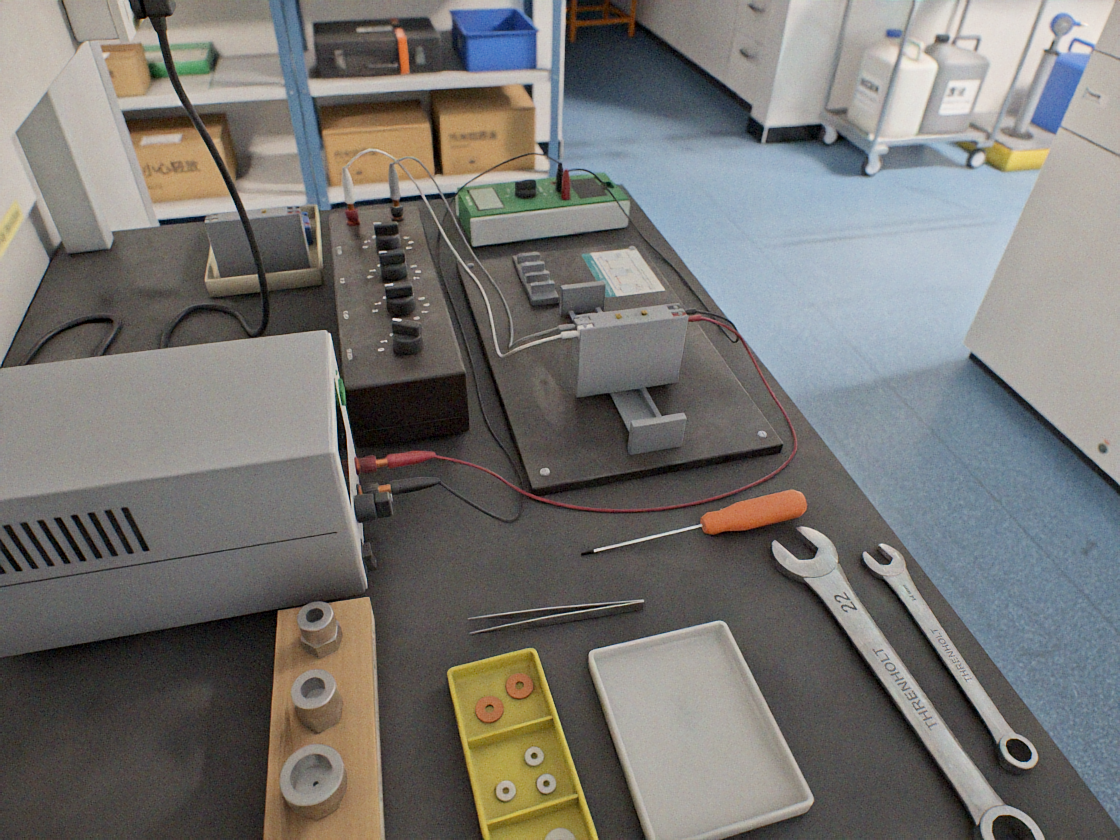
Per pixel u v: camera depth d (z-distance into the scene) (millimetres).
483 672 492
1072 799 443
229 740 455
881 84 3137
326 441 442
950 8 3343
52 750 445
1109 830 430
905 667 500
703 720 474
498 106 2759
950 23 3392
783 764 453
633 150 3420
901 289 2566
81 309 803
